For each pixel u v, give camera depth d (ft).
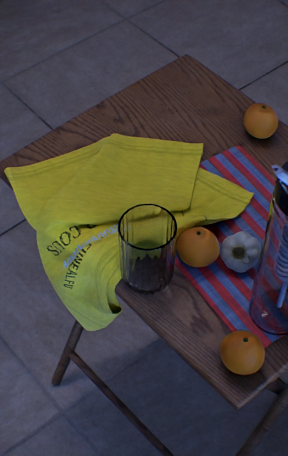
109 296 3.089
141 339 5.311
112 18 7.491
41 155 3.422
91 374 4.768
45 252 3.226
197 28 7.396
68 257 3.170
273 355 2.819
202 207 3.224
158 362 5.203
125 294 2.985
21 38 7.306
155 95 3.660
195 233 2.944
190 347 2.842
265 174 3.348
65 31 7.364
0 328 5.355
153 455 4.790
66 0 7.692
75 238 3.123
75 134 3.501
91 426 4.913
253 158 3.405
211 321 2.910
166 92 3.674
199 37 7.307
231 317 2.911
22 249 5.770
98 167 3.312
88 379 5.122
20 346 5.270
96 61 7.078
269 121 3.365
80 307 3.300
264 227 3.171
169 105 3.618
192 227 3.043
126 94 3.664
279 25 7.455
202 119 3.562
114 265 3.019
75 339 4.795
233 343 2.677
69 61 7.081
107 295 3.101
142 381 5.115
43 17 7.513
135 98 3.647
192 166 3.364
